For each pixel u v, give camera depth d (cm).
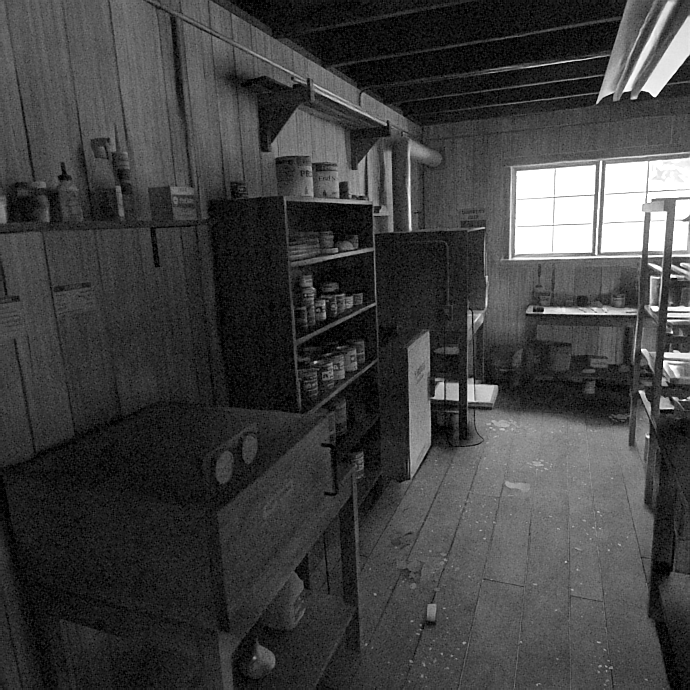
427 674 205.7
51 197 156.2
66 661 151.8
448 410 423.9
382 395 344.8
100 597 134.8
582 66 378.3
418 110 483.1
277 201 211.7
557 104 495.4
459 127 539.4
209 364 228.9
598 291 524.9
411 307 413.3
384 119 431.9
